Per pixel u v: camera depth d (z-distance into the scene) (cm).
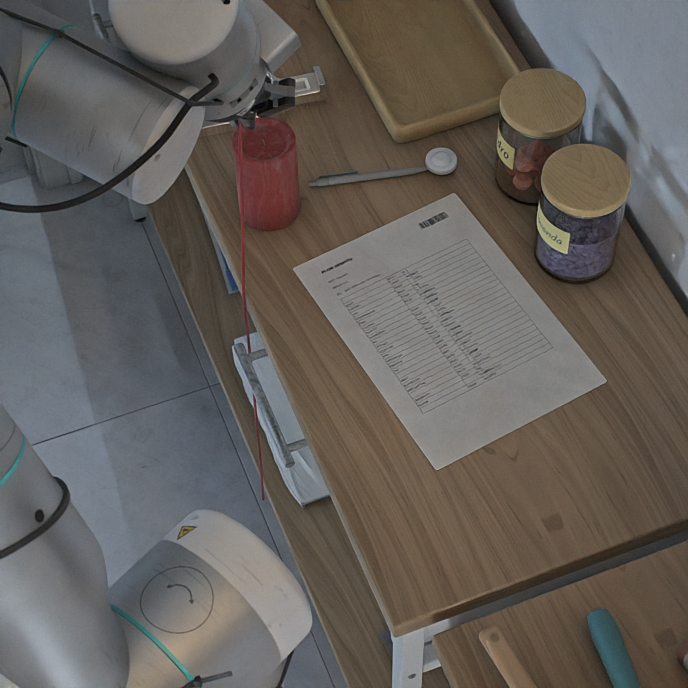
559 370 173.3
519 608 158.2
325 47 200.3
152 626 108.1
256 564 111.0
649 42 167.5
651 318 177.0
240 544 111.4
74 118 124.7
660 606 158.1
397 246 182.9
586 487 165.5
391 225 184.6
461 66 197.3
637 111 175.7
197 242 257.4
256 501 256.2
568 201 169.6
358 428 169.8
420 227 184.4
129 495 257.1
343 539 227.8
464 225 184.4
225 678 109.2
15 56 124.3
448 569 160.6
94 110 124.3
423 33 200.5
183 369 270.3
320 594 223.2
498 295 178.9
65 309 277.4
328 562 225.9
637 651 155.5
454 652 155.7
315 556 226.4
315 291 179.6
